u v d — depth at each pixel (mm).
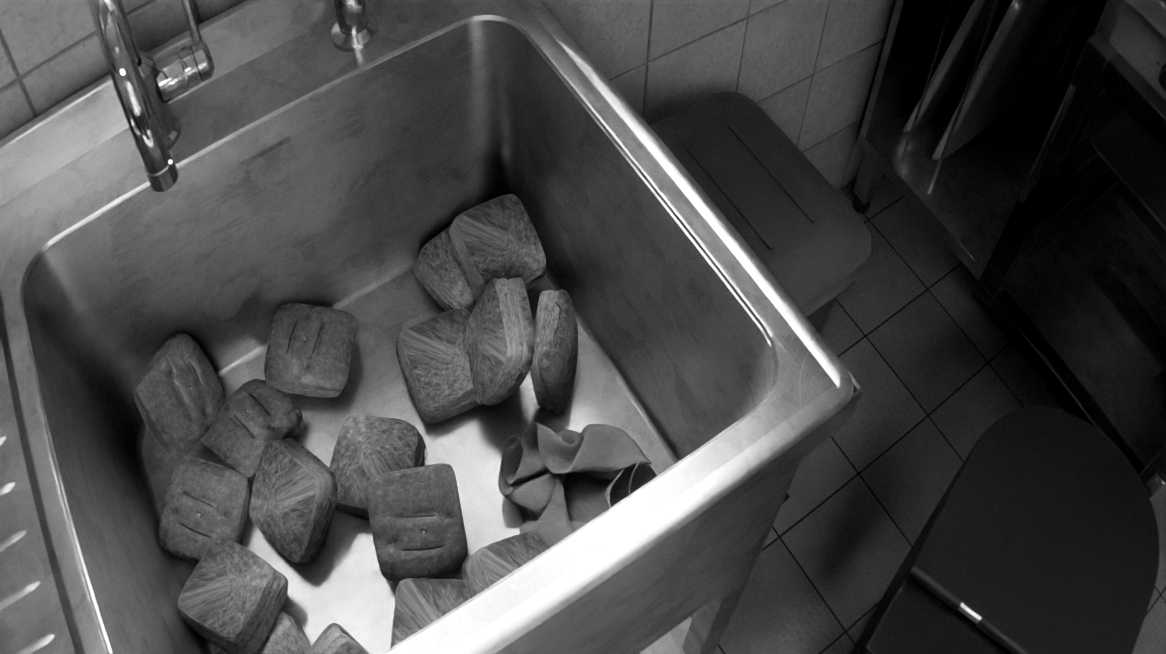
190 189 853
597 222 946
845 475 1668
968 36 1599
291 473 894
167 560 893
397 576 885
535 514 936
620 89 1351
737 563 882
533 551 895
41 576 613
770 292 760
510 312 943
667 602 818
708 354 842
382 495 880
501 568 857
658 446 1003
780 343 735
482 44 961
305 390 995
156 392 896
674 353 904
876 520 1621
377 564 923
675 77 1409
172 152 835
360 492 922
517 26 931
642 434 1010
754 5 1400
